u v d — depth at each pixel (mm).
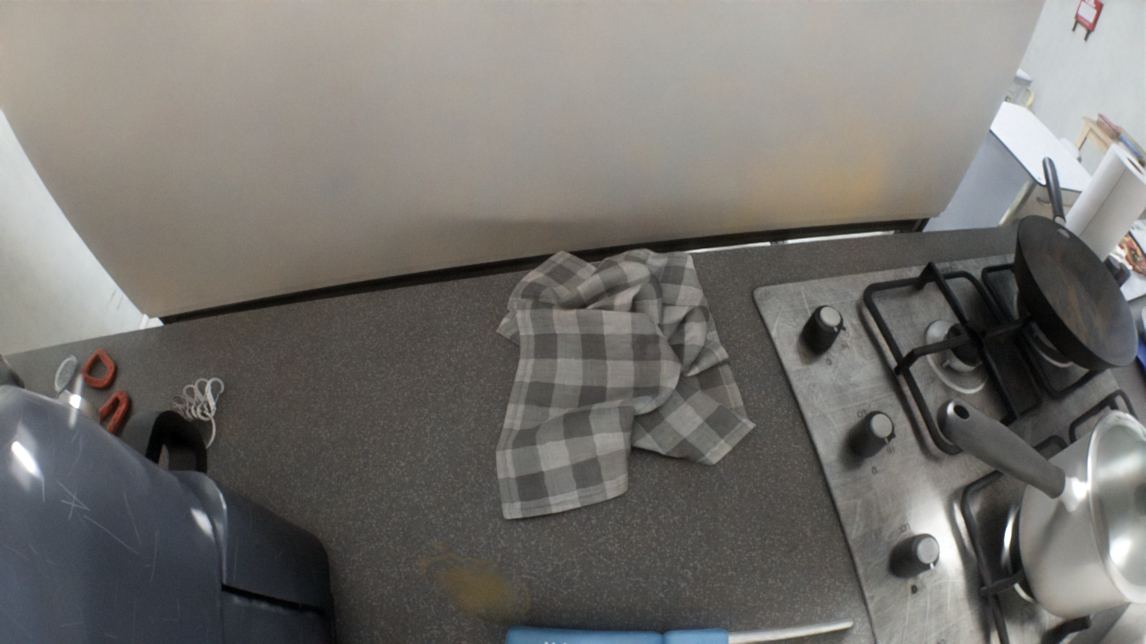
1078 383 402
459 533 353
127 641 93
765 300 495
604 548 350
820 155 681
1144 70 1343
